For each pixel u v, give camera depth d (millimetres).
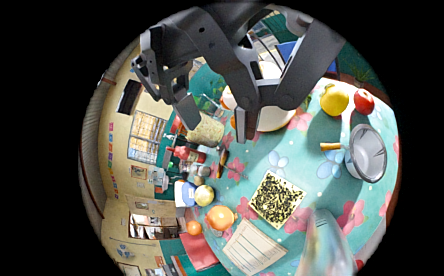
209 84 1620
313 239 51
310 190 141
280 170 194
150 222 3420
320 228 59
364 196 50
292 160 180
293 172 173
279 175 193
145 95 860
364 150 62
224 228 199
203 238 500
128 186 1211
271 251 144
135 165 1288
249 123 58
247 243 193
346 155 86
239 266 174
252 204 211
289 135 194
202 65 1230
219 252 250
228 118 385
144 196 1664
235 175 282
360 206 52
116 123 575
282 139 204
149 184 1712
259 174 228
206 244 460
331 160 121
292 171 175
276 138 216
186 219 2408
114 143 676
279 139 210
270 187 193
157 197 1998
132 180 1293
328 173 122
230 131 350
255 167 241
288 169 182
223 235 259
